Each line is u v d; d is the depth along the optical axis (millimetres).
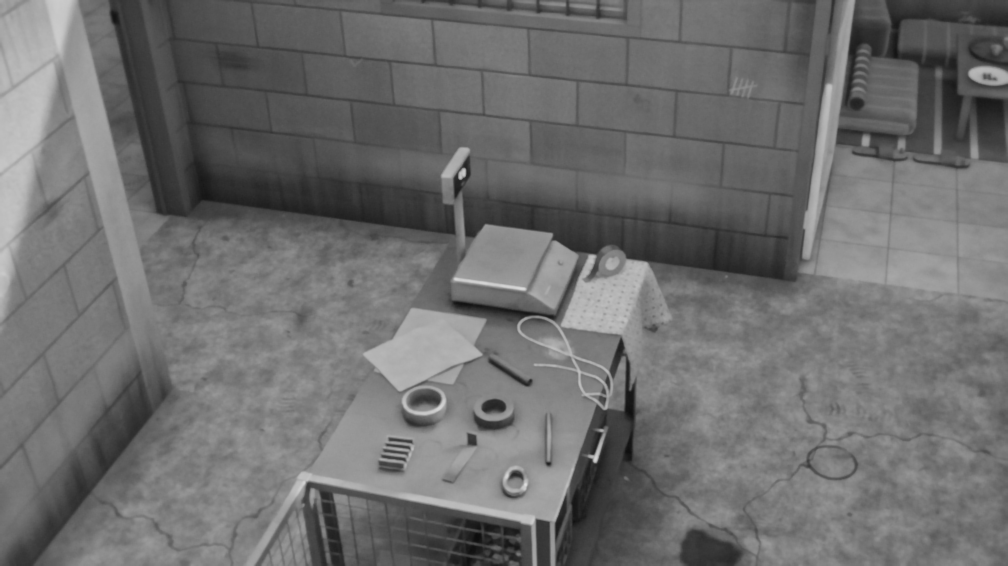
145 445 4441
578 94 4998
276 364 4818
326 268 5368
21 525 3886
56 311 3912
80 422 4128
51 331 3900
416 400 3371
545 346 3561
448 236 5566
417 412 3269
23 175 3657
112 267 4186
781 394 4619
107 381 4254
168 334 4991
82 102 3891
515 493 3051
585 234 5381
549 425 3256
